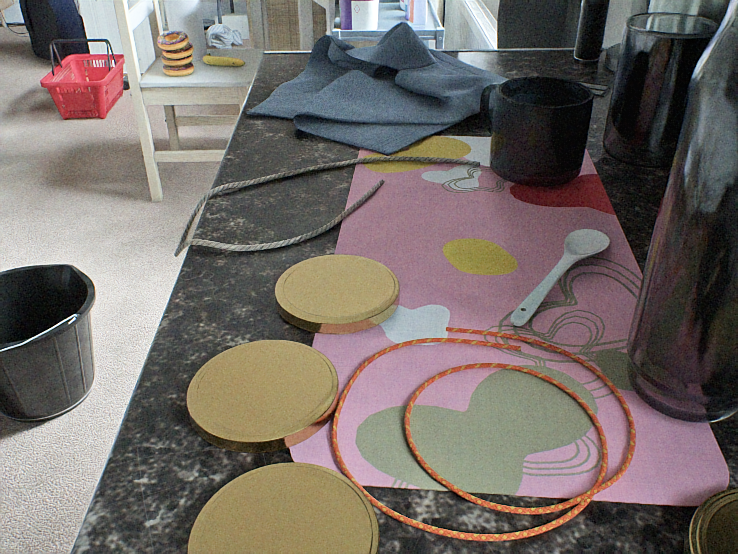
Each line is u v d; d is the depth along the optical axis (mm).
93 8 3724
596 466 363
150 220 2508
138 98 2412
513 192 628
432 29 1889
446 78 803
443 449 373
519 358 435
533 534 328
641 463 364
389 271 501
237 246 545
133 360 1859
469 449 373
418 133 736
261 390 398
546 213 594
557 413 395
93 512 342
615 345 445
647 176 657
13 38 4591
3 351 1484
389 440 379
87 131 3225
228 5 4903
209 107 3486
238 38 4377
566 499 347
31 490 1502
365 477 357
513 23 1411
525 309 471
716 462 365
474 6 2454
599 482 350
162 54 2435
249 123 777
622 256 535
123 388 1768
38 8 4000
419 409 398
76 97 3269
